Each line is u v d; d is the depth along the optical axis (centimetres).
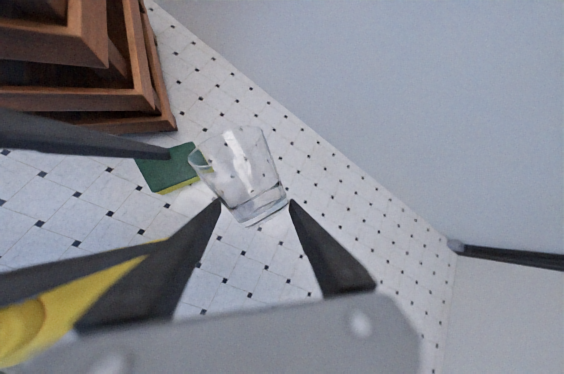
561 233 27.6
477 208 32.6
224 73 35.3
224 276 26.6
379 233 39.0
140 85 18.1
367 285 6.9
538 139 19.7
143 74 19.4
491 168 25.2
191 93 31.9
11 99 15.1
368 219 38.9
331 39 22.6
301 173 35.8
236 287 26.7
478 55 17.0
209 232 11.5
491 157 24.0
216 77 34.4
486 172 26.1
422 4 16.2
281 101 37.4
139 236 24.2
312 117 36.4
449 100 21.2
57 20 13.7
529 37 14.6
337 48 23.1
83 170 23.9
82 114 22.3
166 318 6.2
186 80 32.1
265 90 37.3
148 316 5.2
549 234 28.9
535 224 28.8
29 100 15.6
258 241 29.5
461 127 22.9
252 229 29.7
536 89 16.8
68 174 23.2
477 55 17.0
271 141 35.2
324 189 36.8
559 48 14.3
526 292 33.0
